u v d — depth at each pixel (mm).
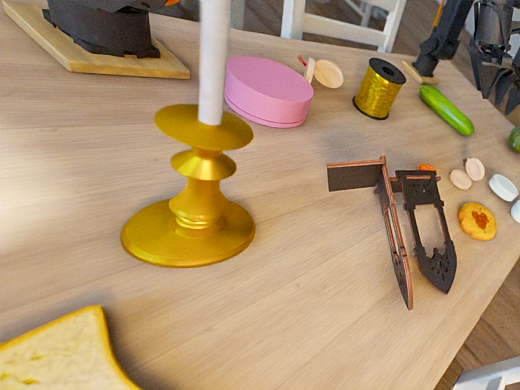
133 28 366
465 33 4754
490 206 694
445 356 396
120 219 293
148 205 301
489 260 573
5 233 254
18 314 234
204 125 229
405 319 395
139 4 345
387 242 454
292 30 779
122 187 309
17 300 237
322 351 317
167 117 222
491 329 1382
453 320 439
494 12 456
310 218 401
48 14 354
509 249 635
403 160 603
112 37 362
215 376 263
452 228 566
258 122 444
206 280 298
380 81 574
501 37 483
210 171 253
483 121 991
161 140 356
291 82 465
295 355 301
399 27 3108
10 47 336
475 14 484
